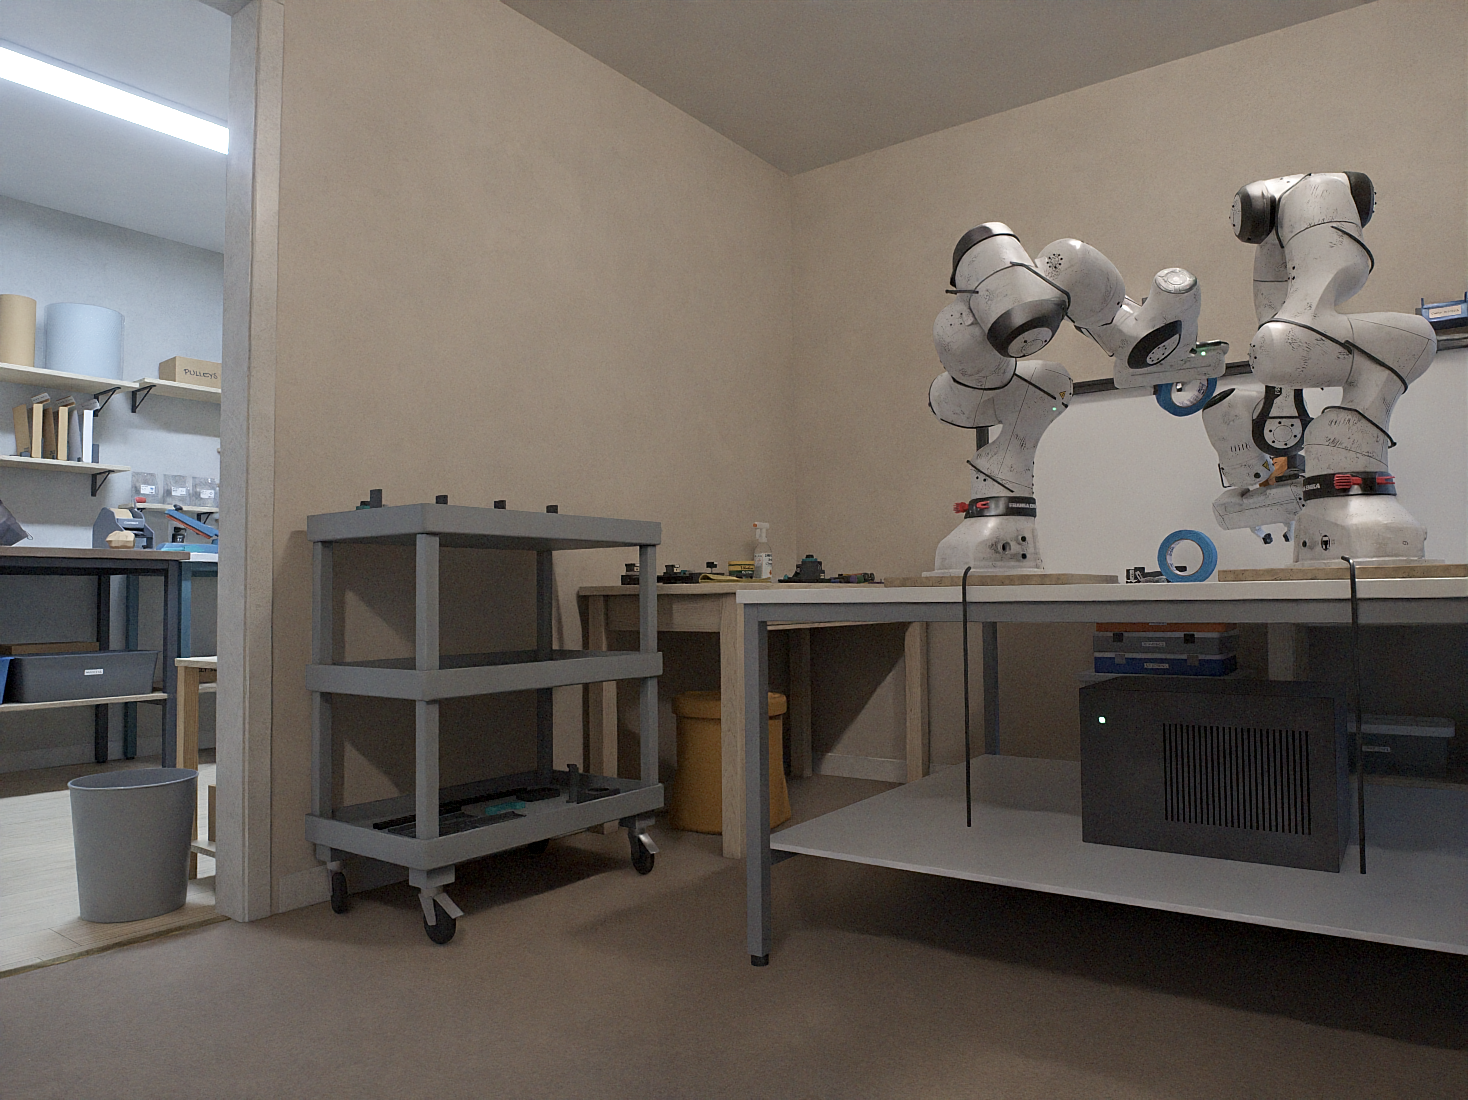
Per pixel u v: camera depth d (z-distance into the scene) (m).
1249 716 1.706
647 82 3.313
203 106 3.409
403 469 2.524
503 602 2.771
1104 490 2.783
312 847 2.281
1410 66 2.801
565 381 2.999
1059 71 3.263
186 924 2.116
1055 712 3.357
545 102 2.974
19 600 4.110
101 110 3.324
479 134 2.764
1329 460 1.452
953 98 3.441
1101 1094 1.362
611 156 3.203
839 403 3.905
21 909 2.224
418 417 2.566
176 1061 1.483
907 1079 1.418
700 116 3.556
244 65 2.267
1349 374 1.461
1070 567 2.831
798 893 2.326
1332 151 2.916
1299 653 2.845
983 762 2.765
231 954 1.943
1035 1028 1.578
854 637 3.830
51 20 2.869
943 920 2.117
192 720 2.491
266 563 2.210
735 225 3.750
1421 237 2.776
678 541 3.403
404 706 2.498
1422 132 2.780
